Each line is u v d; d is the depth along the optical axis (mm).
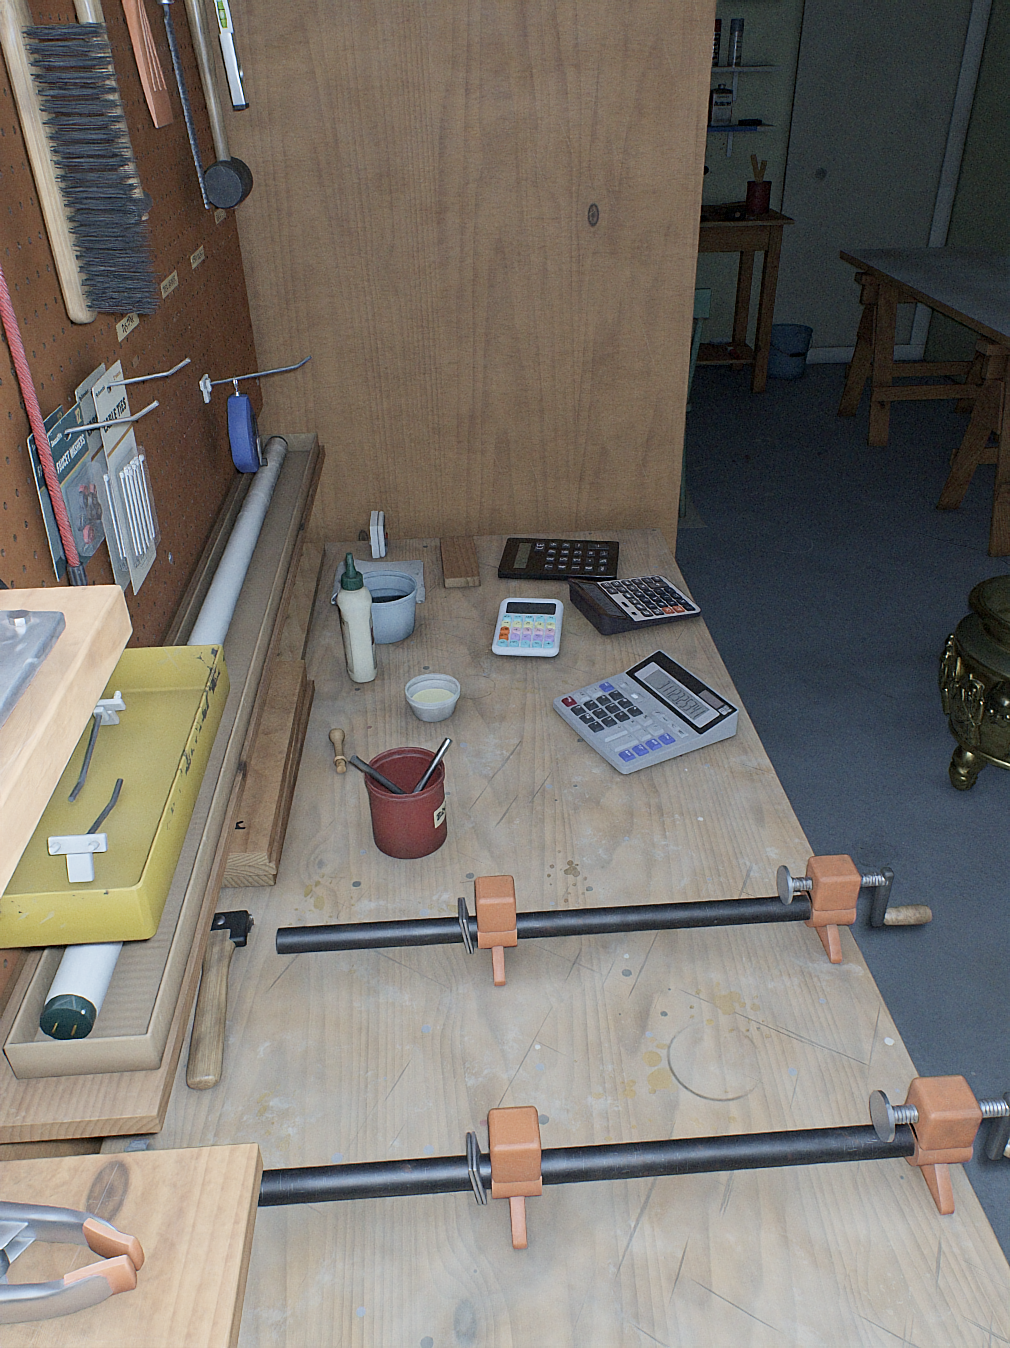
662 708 1441
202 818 931
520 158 1687
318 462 1721
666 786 1328
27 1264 445
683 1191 864
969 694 2412
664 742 1375
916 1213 844
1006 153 5014
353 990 1052
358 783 1344
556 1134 910
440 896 1165
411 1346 765
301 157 1664
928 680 3050
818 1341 763
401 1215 850
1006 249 5058
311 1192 820
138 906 635
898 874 2353
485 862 1212
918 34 5128
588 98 1648
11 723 265
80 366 915
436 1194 865
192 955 797
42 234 842
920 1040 1967
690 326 1851
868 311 4672
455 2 1568
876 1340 763
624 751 1362
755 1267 810
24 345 795
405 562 1893
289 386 1857
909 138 5376
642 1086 951
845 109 5283
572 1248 825
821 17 5060
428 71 1613
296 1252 826
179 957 769
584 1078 959
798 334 5546
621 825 1264
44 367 832
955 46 5167
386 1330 775
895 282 4316
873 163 5428
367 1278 807
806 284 5733
